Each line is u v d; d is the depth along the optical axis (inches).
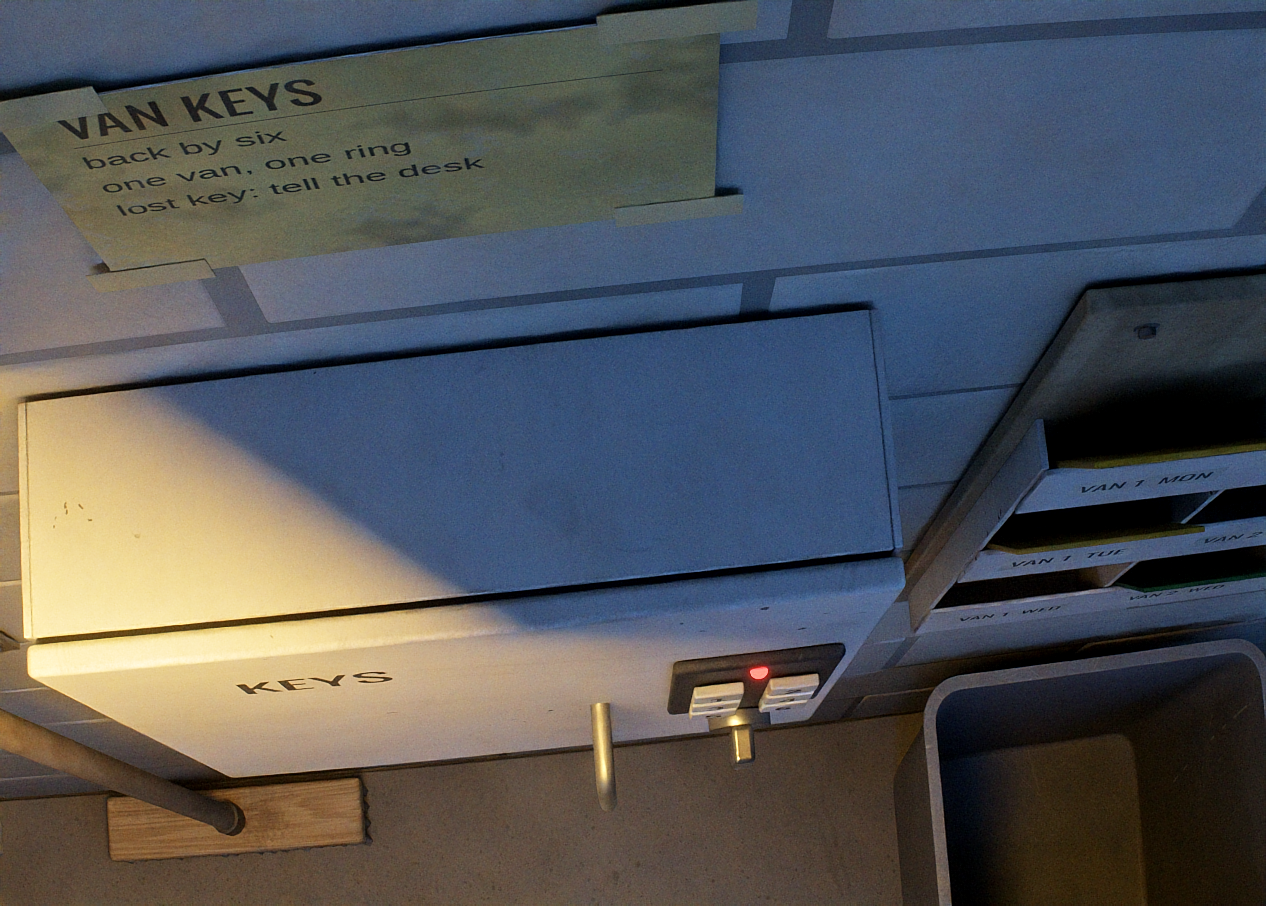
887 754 92.10
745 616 32.30
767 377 32.02
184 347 30.85
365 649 31.55
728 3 21.27
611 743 40.72
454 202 26.00
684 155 25.32
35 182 24.00
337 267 28.22
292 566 31.47
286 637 31.34
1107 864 90.89
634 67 22.64
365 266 28.31
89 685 32.47
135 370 31.62
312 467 31.76
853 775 91.93
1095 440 40.92
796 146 25.80
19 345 29.79
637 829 91.49
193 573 31.44
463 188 25.57
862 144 25.94
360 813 88.07
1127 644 78.58
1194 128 26.36
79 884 90.89
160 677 32.32
